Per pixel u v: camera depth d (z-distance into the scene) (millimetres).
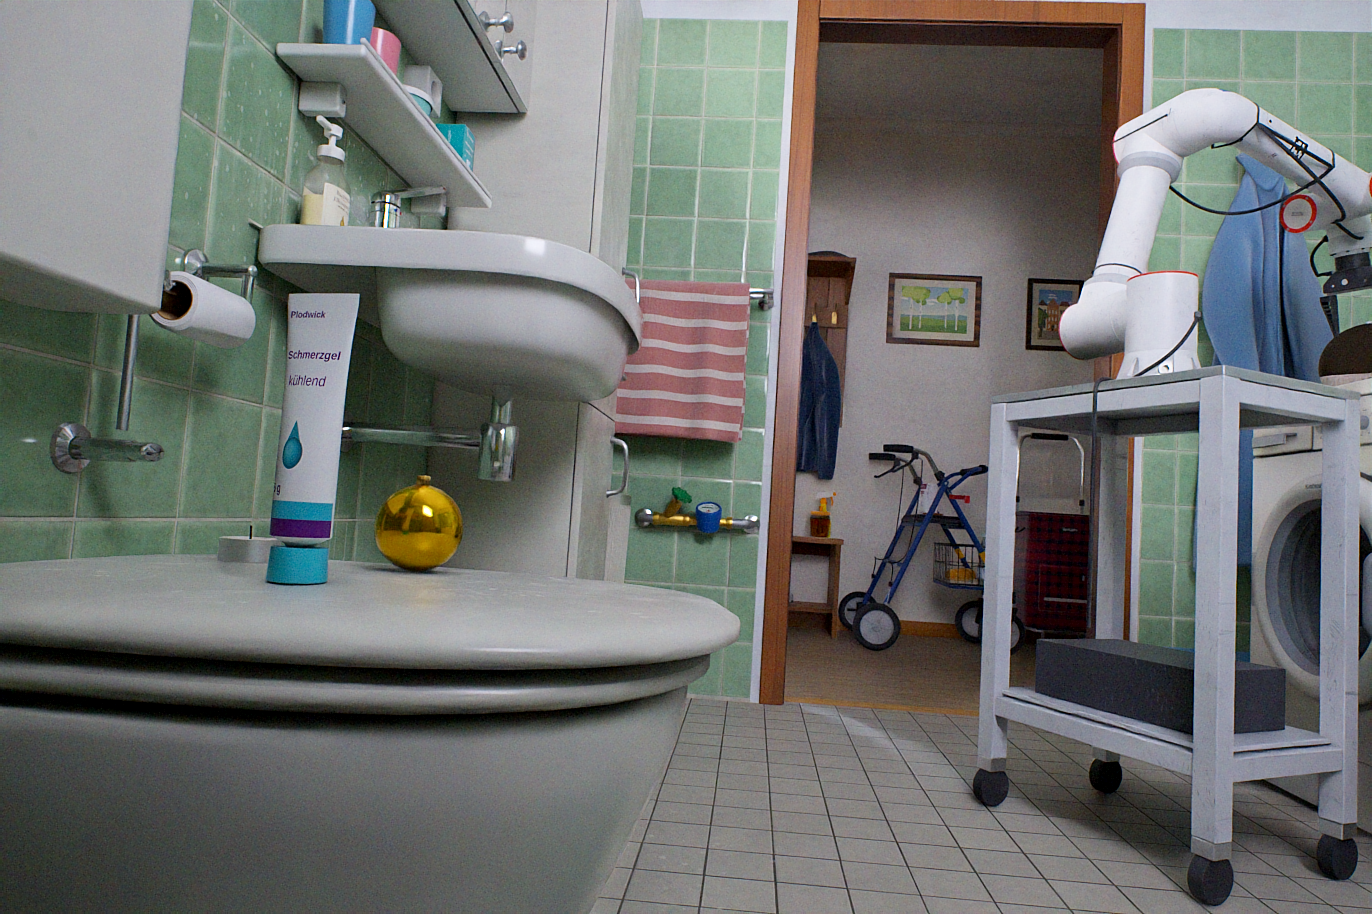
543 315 1132
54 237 645
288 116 1189
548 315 1135
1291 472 1859
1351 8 2477
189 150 992
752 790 1648
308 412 474
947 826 1514
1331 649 1406
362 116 1312
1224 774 1254
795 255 2517
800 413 4239
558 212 1778
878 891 1225
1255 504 1986
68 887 378
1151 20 2514
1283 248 2308
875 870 1300
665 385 2368
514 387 1375
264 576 499
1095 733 1437
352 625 379
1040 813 1618
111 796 369
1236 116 1625
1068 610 3806
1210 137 1658
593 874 463
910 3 2550
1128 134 1781
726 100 2576
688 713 2258
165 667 374
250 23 1092
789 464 2473
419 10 1424
